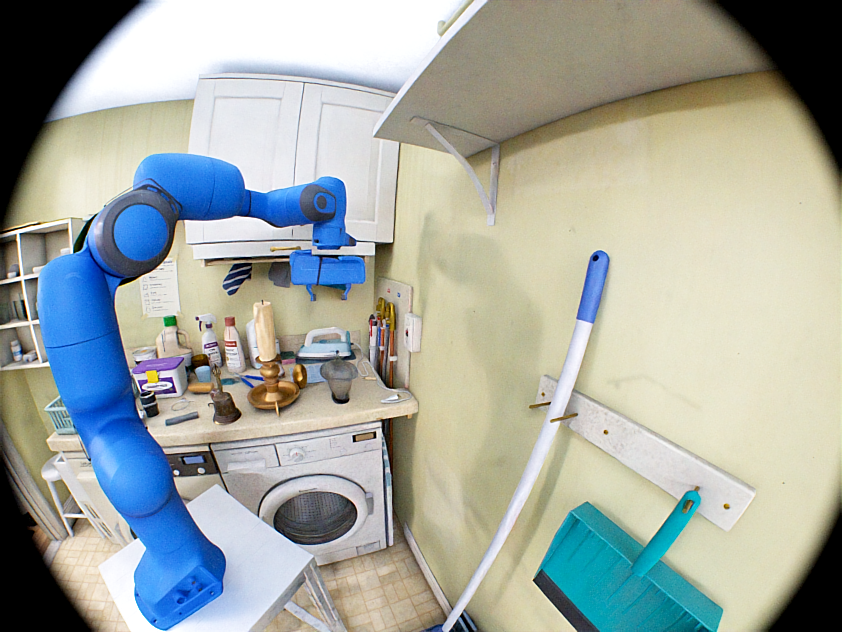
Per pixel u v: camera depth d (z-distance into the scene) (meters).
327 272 0.676
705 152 0.179
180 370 0.801
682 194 0.216
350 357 1.321
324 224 0.615
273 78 0.663
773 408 0.150
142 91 0.544
